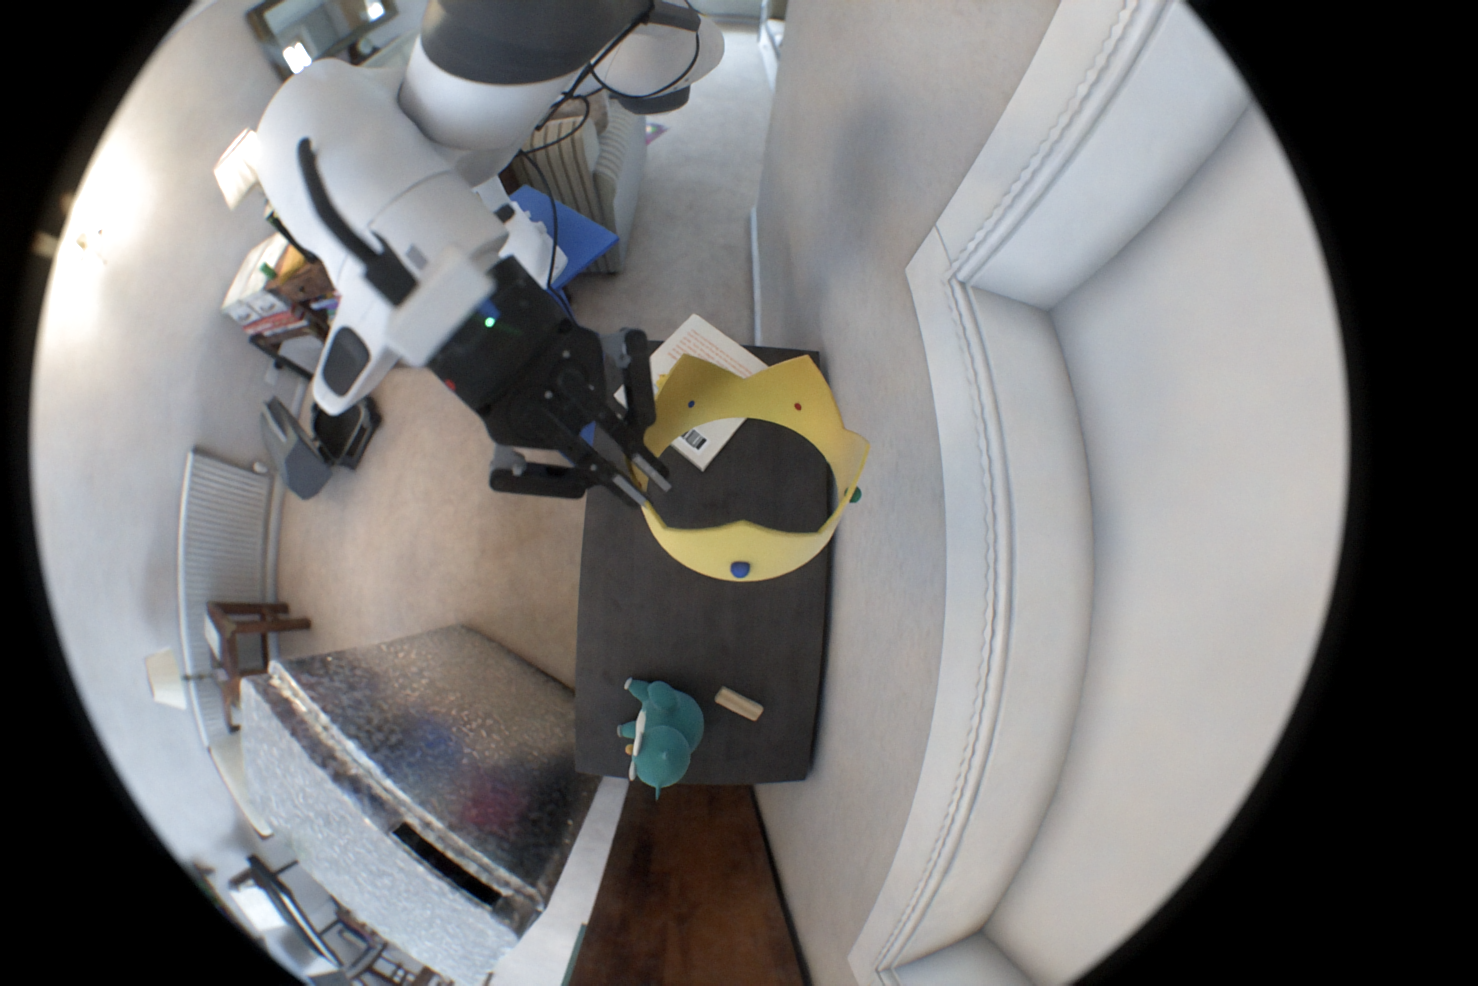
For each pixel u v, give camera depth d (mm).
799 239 861
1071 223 154
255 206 807
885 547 416
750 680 520
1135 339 152
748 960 207
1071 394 230
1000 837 124
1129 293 149
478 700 770
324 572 1241
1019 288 239
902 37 244
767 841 594
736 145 1936
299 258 741
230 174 355
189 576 582
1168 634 91
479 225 141
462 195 135
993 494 222
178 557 546
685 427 369
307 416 1463
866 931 139
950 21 156
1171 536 112
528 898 287
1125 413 169
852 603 488
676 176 1835
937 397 305
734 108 2094
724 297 1593
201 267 591
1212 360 75
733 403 368
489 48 85
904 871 161
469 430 1433
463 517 1337
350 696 468
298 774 242
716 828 642
